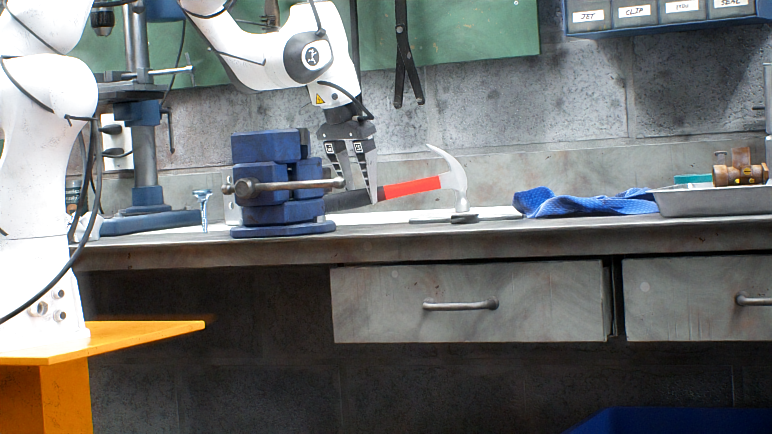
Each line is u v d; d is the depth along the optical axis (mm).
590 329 2072
